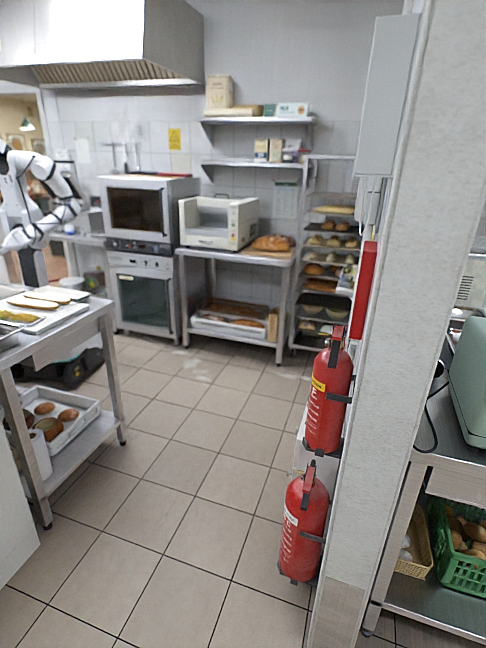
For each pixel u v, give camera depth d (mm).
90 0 2146
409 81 648
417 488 958
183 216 2678
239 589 1400
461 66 523
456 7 501
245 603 1356
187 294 3155
